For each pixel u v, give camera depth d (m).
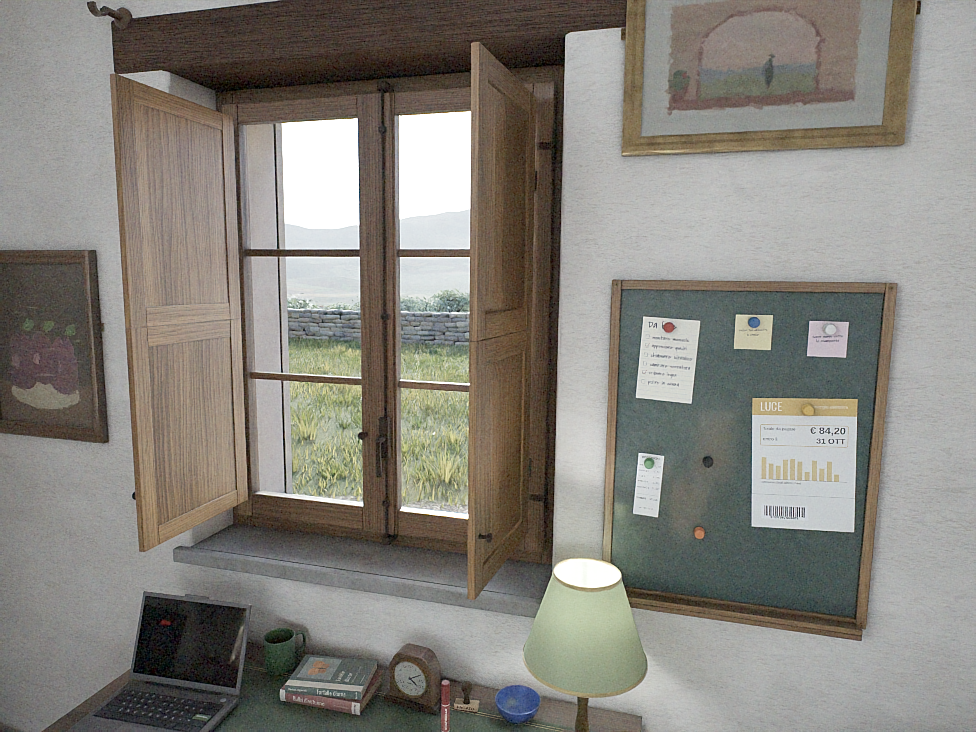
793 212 1.383
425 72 1.756
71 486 2.039
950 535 1.375
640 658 1.354
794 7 1.330
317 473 6.048
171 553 1.961
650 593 1.549
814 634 1.405
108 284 1.904
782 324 1.405
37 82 1.886
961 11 1.260
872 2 1.292
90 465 2.007
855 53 1.310
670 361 1.478
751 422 1.447
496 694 1.594
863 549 1.407
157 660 1.676
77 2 1.815
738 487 1.471
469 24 1.517
